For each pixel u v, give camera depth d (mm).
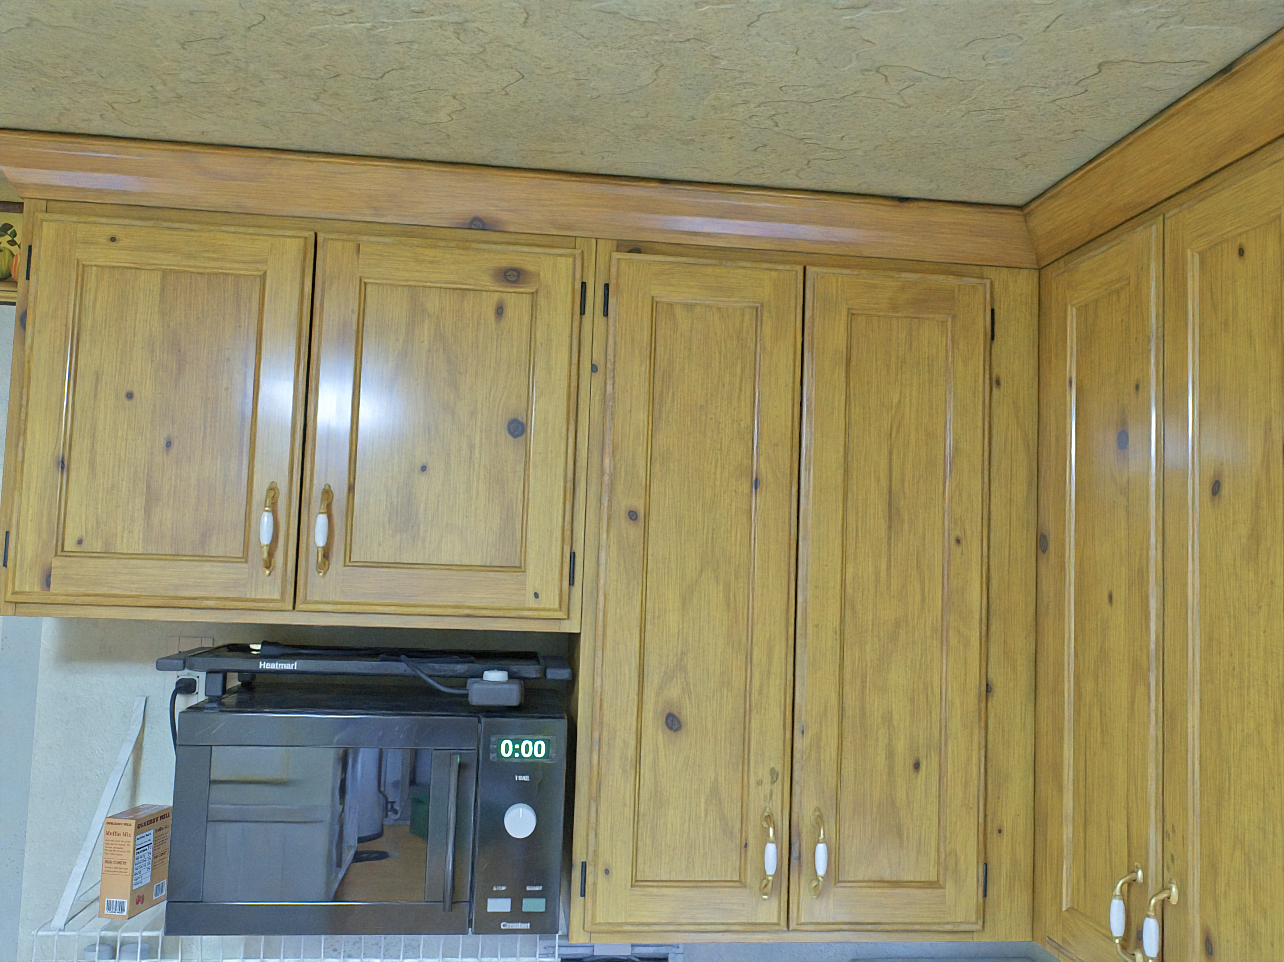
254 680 1817
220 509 1571
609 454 1640
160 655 1854
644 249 1683
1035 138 1443
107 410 1562
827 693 1649
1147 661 1381
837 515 1670
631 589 1625
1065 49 1199
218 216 1611
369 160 1588
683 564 1645
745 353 1679
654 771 1619
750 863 1618
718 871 1620
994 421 1731
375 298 1618
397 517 1600
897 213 1689
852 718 1660
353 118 1458
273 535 1569
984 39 1184
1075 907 1541
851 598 1672
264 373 1584
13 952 1795
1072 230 1625
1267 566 1184
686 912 1602
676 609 1639
